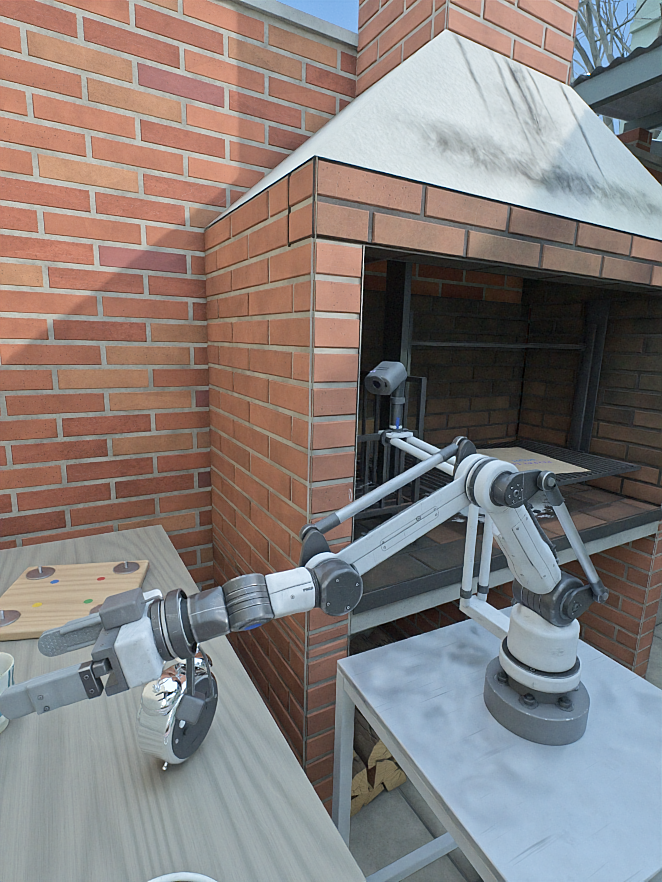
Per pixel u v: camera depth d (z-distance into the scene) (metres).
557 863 0.553
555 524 1.538
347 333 0.934
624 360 1.803
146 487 1.504
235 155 1.447
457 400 2.022
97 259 1.321
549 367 2.083
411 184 0.942
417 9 1.312
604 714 0.780
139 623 0.463
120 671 0.442
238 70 1.406
